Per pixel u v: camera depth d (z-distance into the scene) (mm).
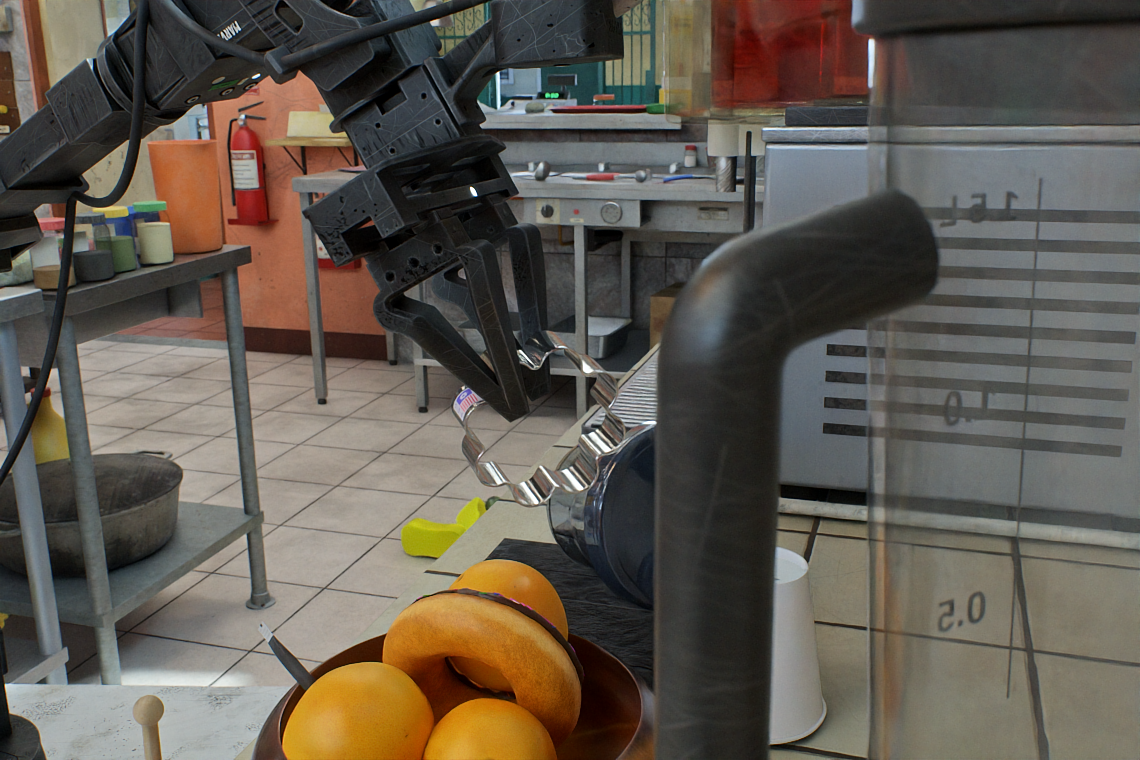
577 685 546
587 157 4530
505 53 446
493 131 4642
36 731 784
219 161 5073
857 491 931
